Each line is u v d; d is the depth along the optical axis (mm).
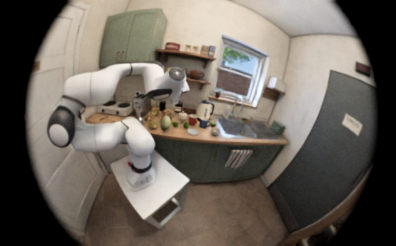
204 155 1005
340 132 378
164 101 1216
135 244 331
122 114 865
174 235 584
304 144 865
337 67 339
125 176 469
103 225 323
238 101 1478
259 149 1092
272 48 1074
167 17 800
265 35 982
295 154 970
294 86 1084
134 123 399
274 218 757
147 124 873
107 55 654
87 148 194
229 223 788
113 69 229
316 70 669
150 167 498
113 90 240
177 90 423
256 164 1239
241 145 998
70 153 374
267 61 1198
